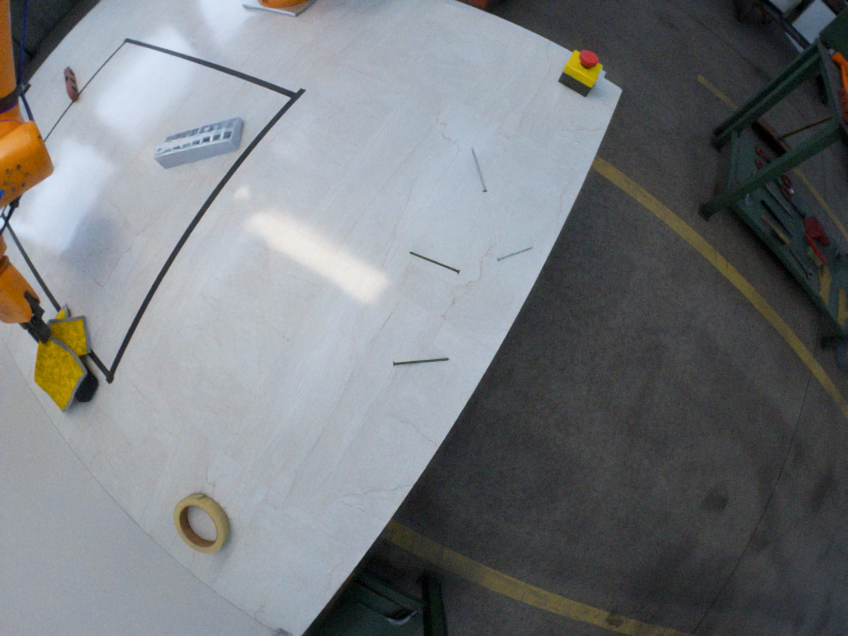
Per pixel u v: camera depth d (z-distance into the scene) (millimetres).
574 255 1355
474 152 569
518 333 1306
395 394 511
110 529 405
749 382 1259
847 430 1179
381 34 625
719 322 1309
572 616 1102
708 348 1290
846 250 1389
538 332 1307
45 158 315
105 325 527
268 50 623
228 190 565
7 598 160
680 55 1596
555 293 1330
